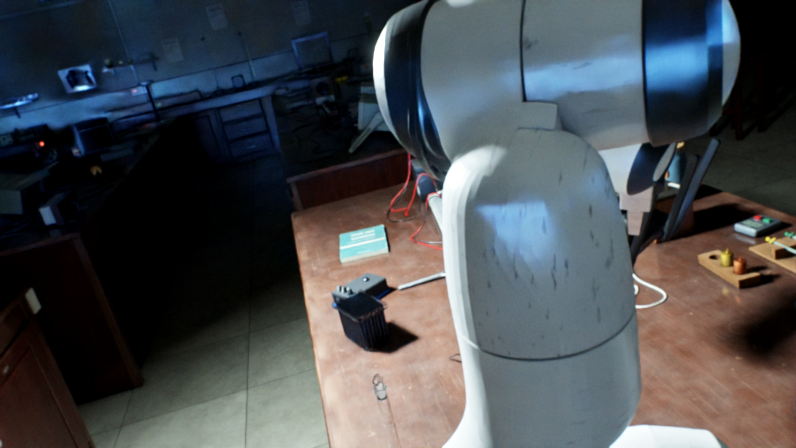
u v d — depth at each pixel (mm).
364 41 8863
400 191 2322
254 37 8545
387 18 8837
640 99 347
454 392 1239
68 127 8387
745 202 1778
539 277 328
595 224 328
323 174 3210
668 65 332
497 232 327
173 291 4513
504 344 353
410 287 1714
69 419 2487
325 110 4839
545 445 379
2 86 8085
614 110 354
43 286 3081
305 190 3215
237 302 4100
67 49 8117
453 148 382
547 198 318
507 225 323
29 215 3567
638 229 1005
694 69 331
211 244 5334
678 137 366
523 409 371
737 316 1280
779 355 1142
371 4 8738
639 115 354
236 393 3084
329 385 1352
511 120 361
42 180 3792
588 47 345
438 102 382
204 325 3879
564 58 350
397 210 2335
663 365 1183
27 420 2178
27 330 2351
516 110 362
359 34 8821
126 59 8295
